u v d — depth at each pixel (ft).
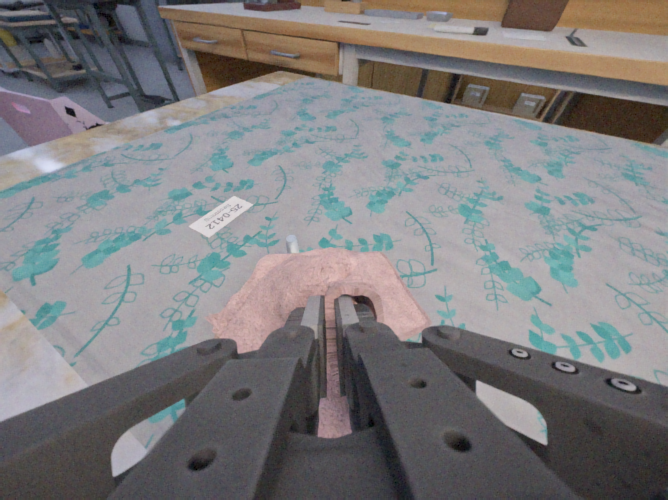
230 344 0.189
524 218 0.947
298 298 0.391
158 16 11.851
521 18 2.543
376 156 1.253
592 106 3.716
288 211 0.936
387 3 3.528
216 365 0.167
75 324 0.614
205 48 3.320
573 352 0.601
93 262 0.746
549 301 0.697
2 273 0.711
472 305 0.682
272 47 2.834
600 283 0.745
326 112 1.653
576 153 1.338
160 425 0.481
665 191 1.104
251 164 1.165
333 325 0.311
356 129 1.476
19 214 0.883
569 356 0.594
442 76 7.848
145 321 0.624
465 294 0.705
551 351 0.601
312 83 2.110
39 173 1.069
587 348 0.608
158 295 0.676
